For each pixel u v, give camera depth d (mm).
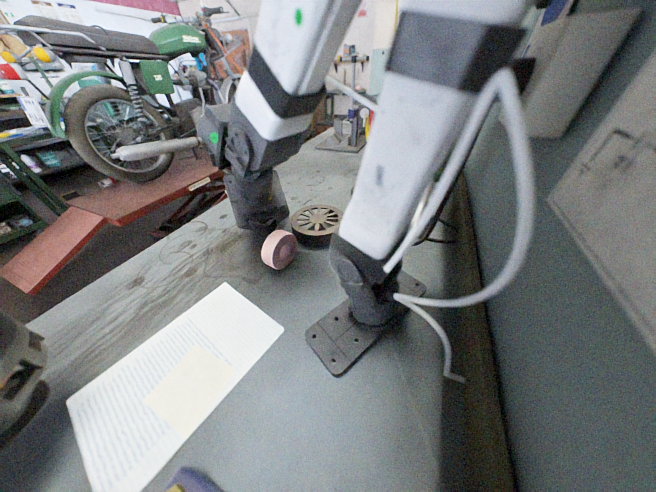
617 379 113
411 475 193
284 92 175
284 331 301
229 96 2055
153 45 1405
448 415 224
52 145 3192
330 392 243
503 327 225
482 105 108
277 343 288
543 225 203
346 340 277
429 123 127
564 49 171
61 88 1127
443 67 107
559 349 151
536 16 363
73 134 1211
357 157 847
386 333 293
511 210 272
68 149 3304
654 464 92
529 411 164
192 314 326
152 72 1403
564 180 182
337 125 1094
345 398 238
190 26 1577
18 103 1848
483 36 94
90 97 1232
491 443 172
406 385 246
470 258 329
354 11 151
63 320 327
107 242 1913
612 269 124
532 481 147
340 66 3724
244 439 215
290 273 385
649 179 117
